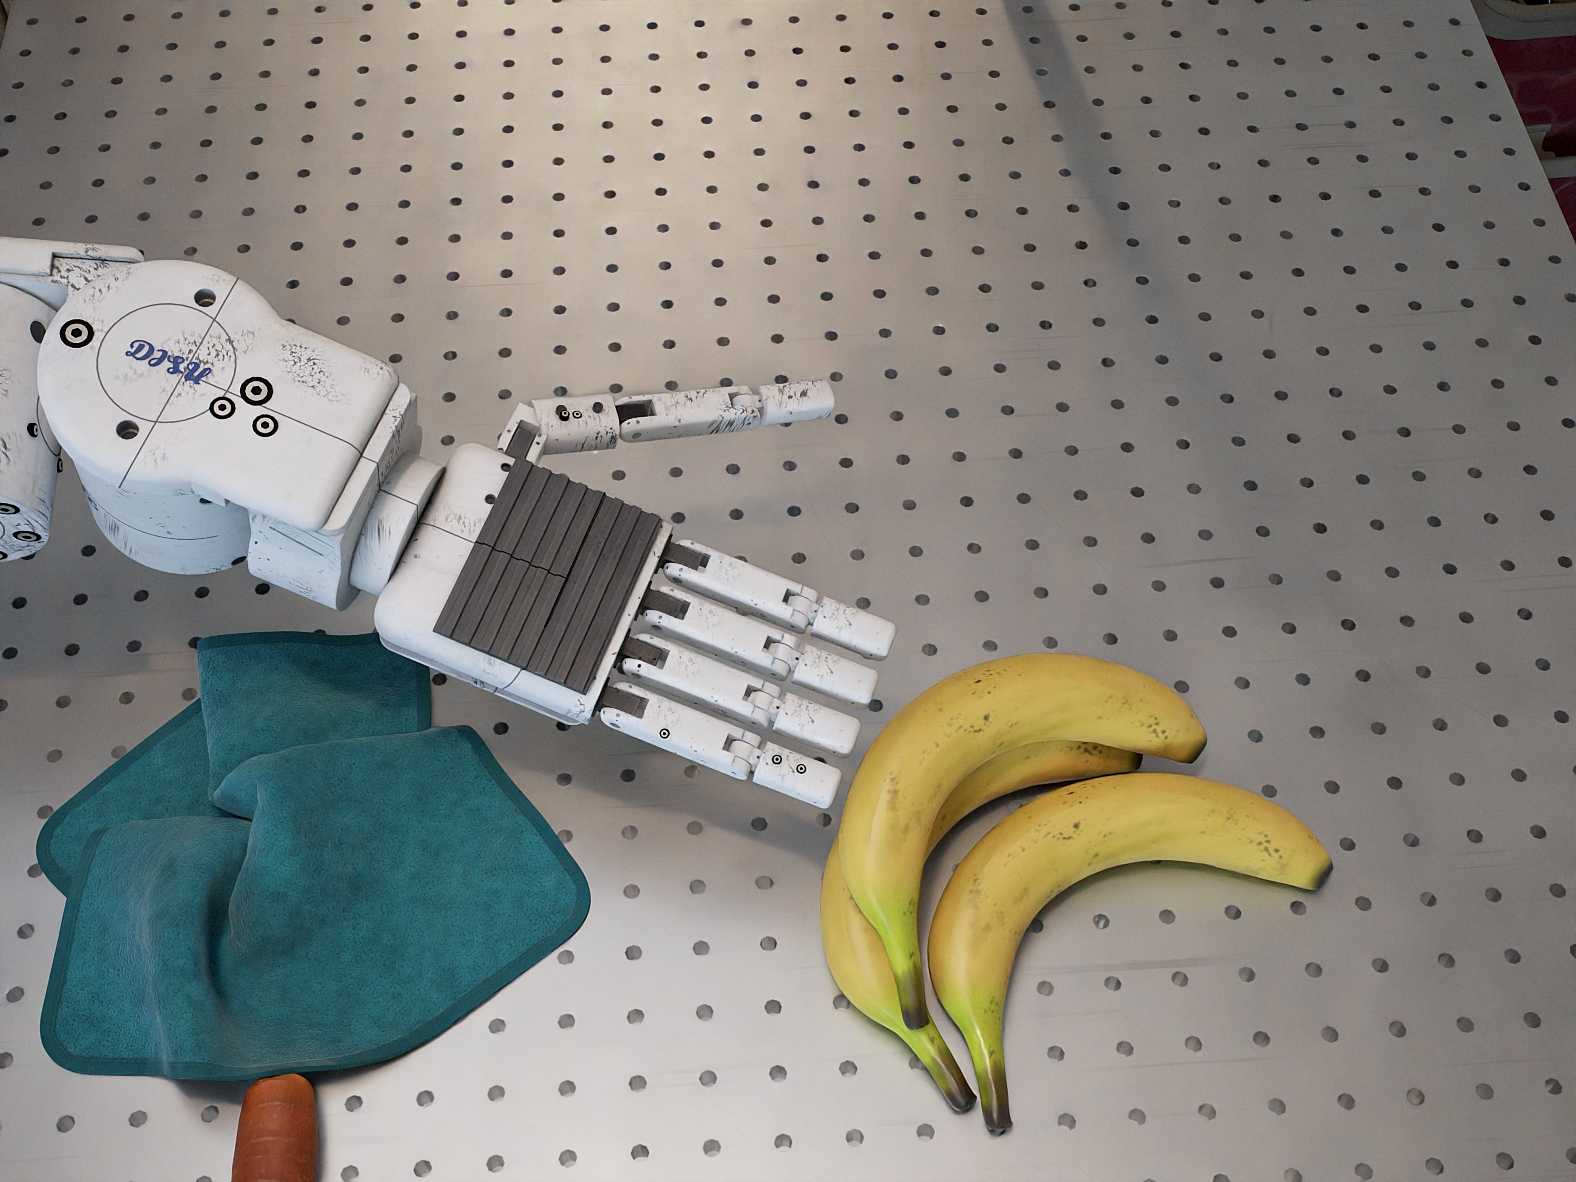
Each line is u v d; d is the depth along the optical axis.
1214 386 0.887
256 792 0.718
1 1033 0.703
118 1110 0.687
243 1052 0.680
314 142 0.976
